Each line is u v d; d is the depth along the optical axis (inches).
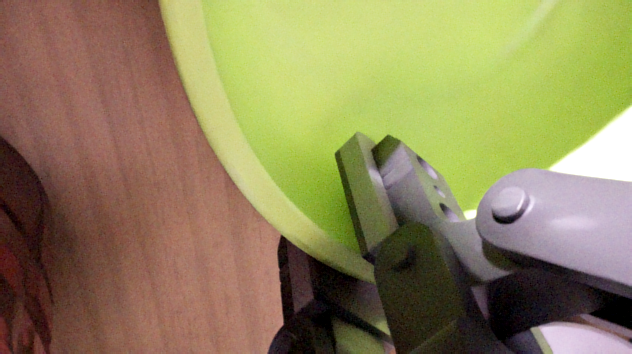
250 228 7.22
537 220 2.94
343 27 5.62
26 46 5.41
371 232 3.98
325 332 3.93
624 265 2.49
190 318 7.49
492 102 6.44
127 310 7.07
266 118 5.12
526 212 3.02
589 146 6.00
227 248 7.22
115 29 5.61
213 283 7.38
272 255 7.54
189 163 6.52
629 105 5.98
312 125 5.62
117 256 6.70
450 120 6.36
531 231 2.93
